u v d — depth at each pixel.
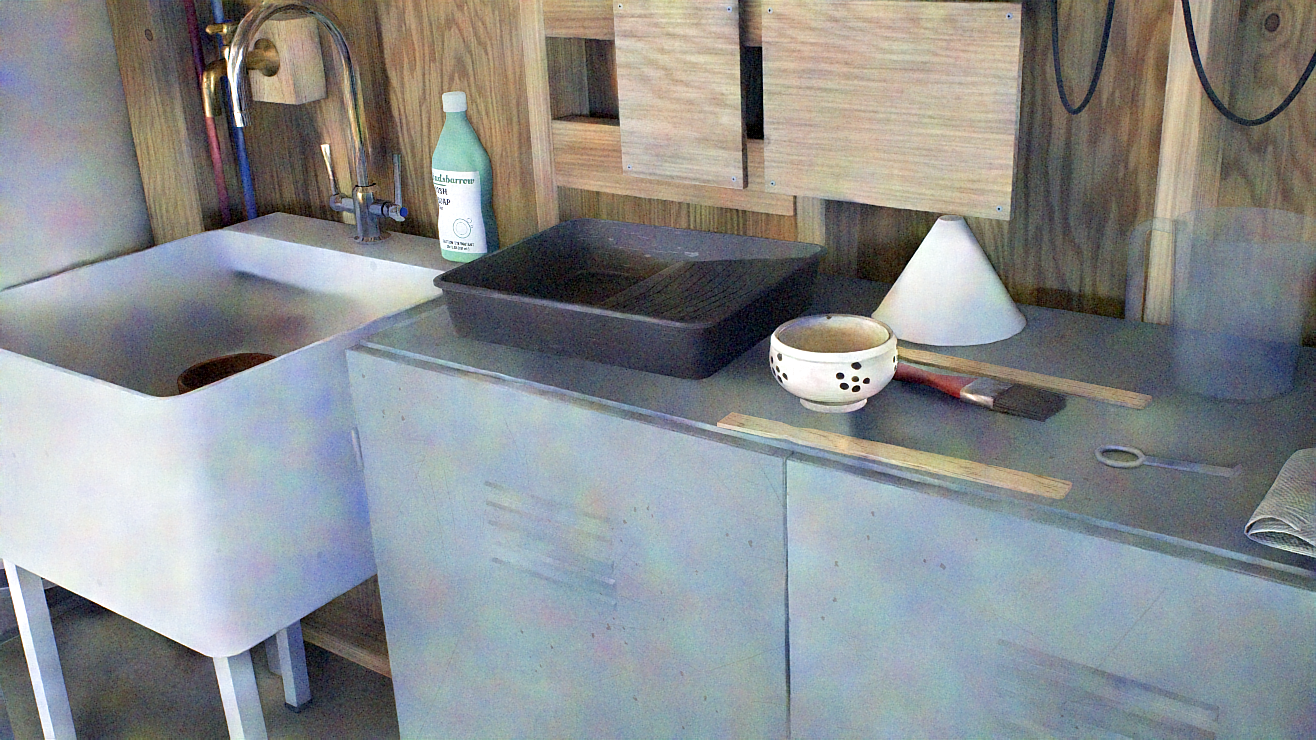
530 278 1.510
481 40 1.877
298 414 1.523
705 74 1.547
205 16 2.210
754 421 1.145
